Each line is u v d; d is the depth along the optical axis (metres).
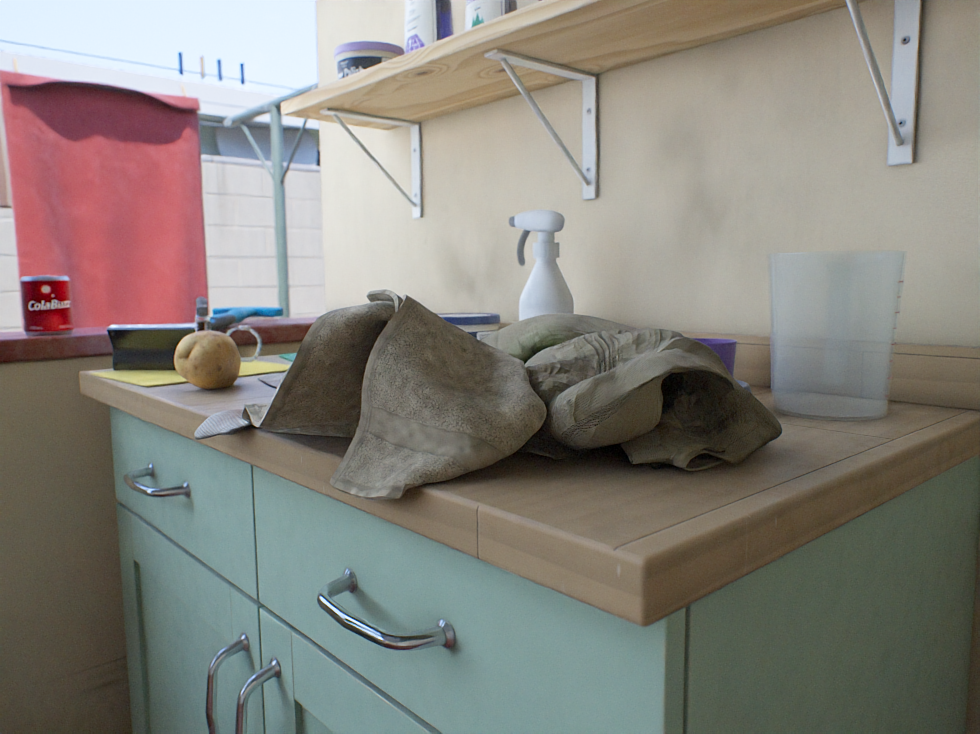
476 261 1.262
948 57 0.722
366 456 0.520
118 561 1.226
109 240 2.731
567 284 1.113
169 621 1.024
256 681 0.734
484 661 0.501
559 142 1.010
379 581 0.592
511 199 1.187
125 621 1.162
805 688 0.498
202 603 0.898
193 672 0.968
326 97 1.160
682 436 0.516
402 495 0.478
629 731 0.411
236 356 0.908
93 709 1.218
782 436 0.610
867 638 0.563
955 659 0.715
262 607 0.774
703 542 0.380
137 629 1.116
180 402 0.814
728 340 0.852
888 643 0.593
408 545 0.557
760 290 0.886
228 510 0.812
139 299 2.827
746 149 0.884
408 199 1.349
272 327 1.359
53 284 1.140
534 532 0.403
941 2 0.722
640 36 0.873
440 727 0.546
